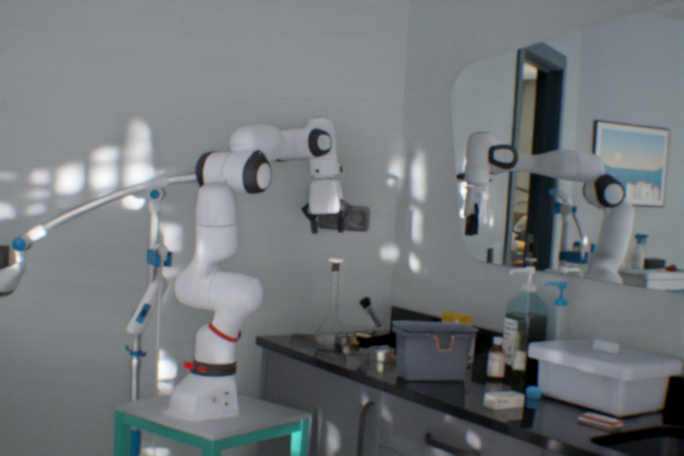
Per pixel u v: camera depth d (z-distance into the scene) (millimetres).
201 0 3471
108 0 3465
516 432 2307
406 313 3448
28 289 3537
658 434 2372
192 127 3504
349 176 3526
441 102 3346
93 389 3568
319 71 3497
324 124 3245
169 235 3531
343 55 3494
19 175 3506
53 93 3486
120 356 3560
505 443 2364
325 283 3553
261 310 3556
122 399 3572
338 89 3503
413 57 3466
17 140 3496
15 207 3514
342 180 3527
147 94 3493
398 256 3524
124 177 3513
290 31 3485
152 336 3557
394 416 2709
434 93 3375
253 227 3534
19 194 3511
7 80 3480
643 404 2467
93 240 3528
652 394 2481
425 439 2557
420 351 2729
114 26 3473
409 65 3483
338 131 3514
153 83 3490
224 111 3502
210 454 2665
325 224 3528
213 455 2664
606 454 2104
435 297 3363
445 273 3323
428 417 2594
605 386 2457
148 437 3584
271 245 3540
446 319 3081
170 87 3492
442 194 3339
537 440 2252
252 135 2893
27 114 3490
